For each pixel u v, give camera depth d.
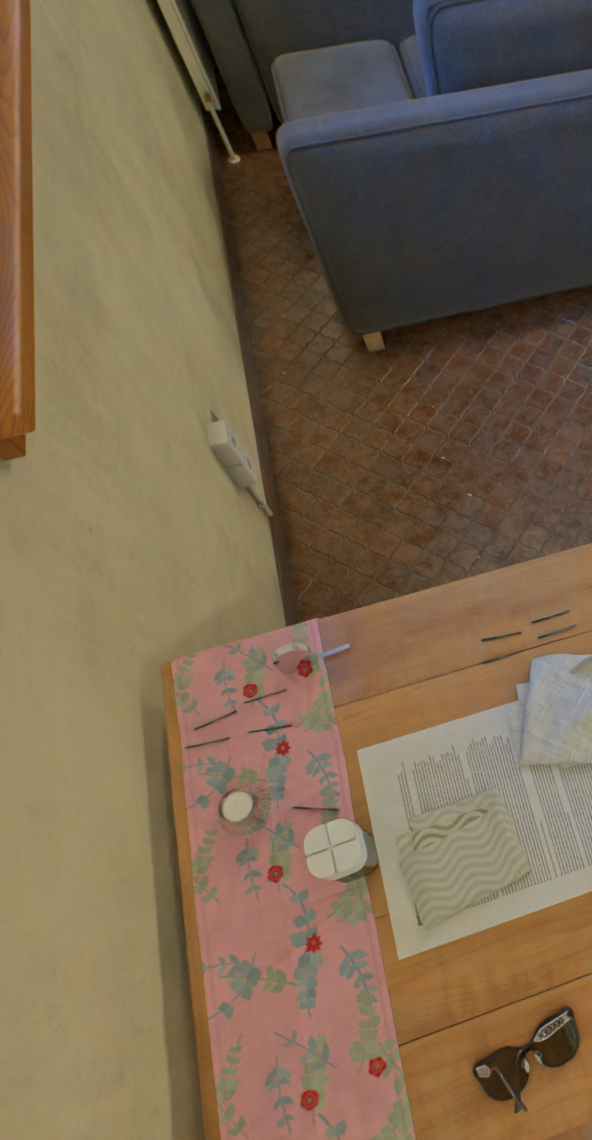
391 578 1.818
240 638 1.339
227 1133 0.706
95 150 1.316
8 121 0.875
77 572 0.853
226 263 2.133
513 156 1.717
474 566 1.837
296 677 0.899
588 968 0.773
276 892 0.796
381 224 1.764
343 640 0.922
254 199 2.382
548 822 0.834
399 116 1.598
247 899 0.793
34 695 0.712
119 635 0.908
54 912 0.654
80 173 1.214
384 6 2.209
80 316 1.058
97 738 0.797
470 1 1.558
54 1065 0.603
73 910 0.680
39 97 1.136
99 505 0.952
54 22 1.295
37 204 1.024
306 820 0.829
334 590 1.803
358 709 0.885
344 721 0.879
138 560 1.019
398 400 2.052
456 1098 0.722
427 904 0.787
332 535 1.866
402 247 1.834
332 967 0.767
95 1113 0.633
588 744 0.864
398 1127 0.711
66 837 0.699
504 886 0.795
